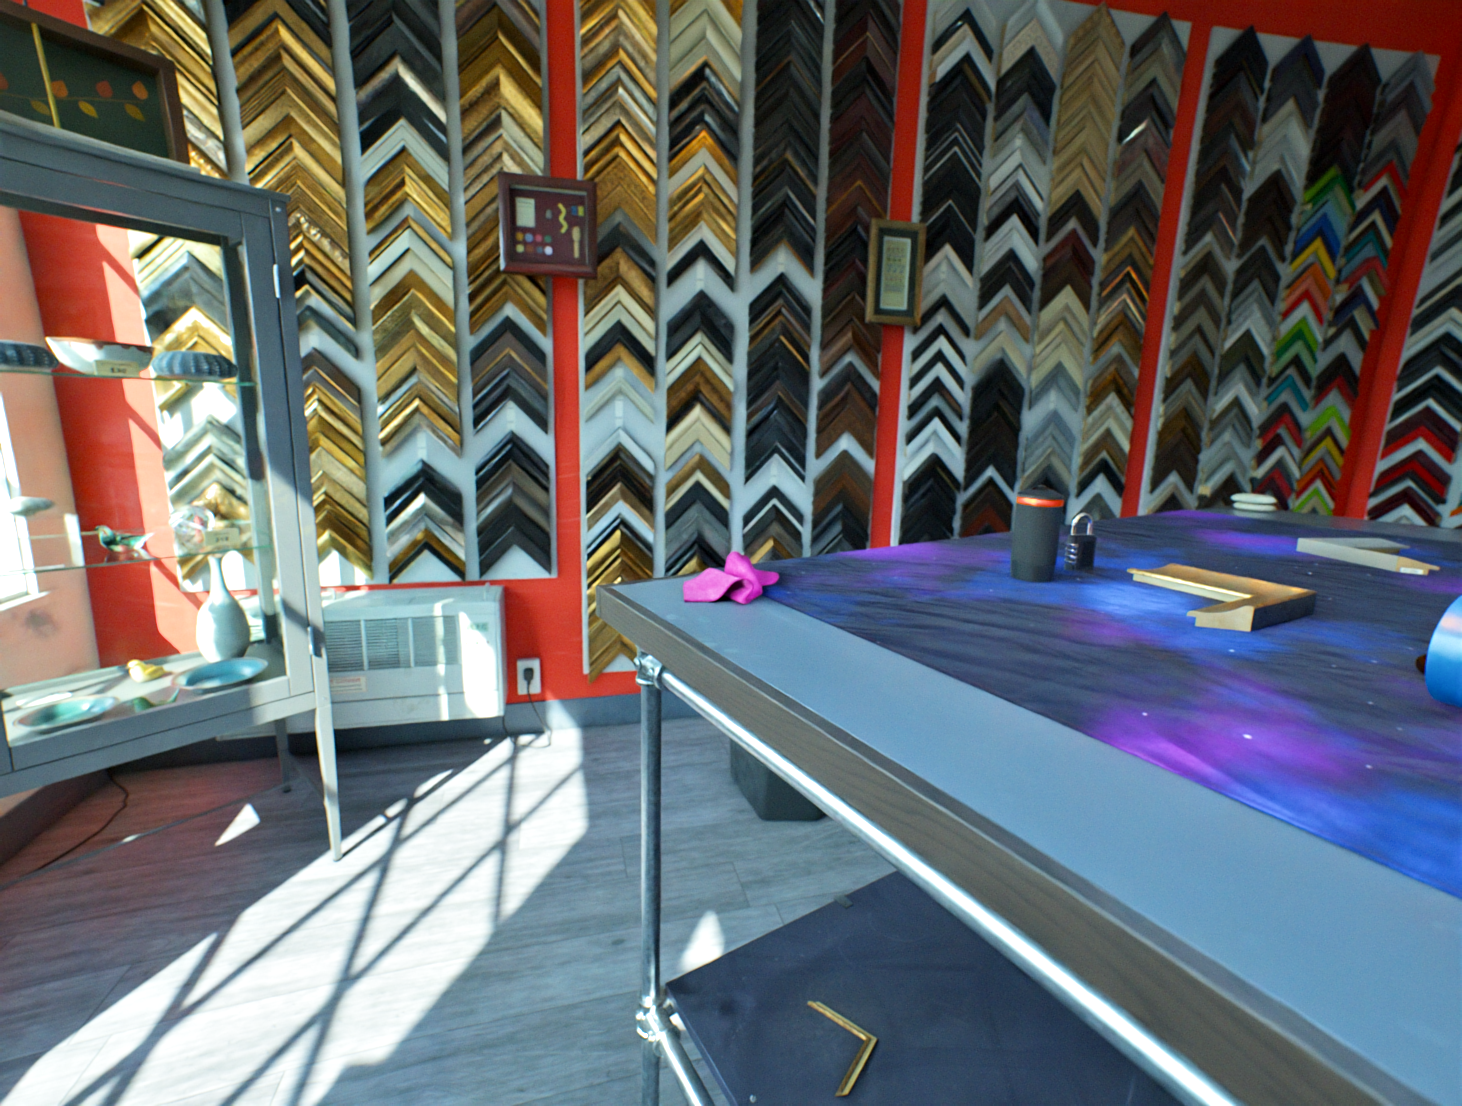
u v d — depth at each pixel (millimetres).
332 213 1824
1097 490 2671
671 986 977
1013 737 499
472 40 1842
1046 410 2545
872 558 1089
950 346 2367
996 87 2264
